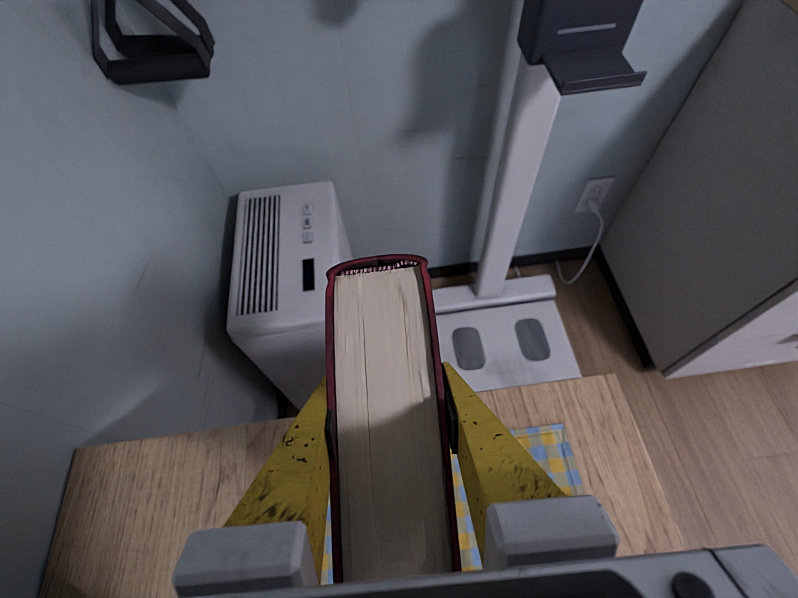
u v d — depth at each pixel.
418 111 0.816
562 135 0.913
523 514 0.089
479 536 0.109
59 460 0.397
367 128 0.835
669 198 0.953
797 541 0.943
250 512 0.098
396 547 0.131
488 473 0.105
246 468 0.395
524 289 1.219
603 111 0.872
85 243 0.470
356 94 0.769
